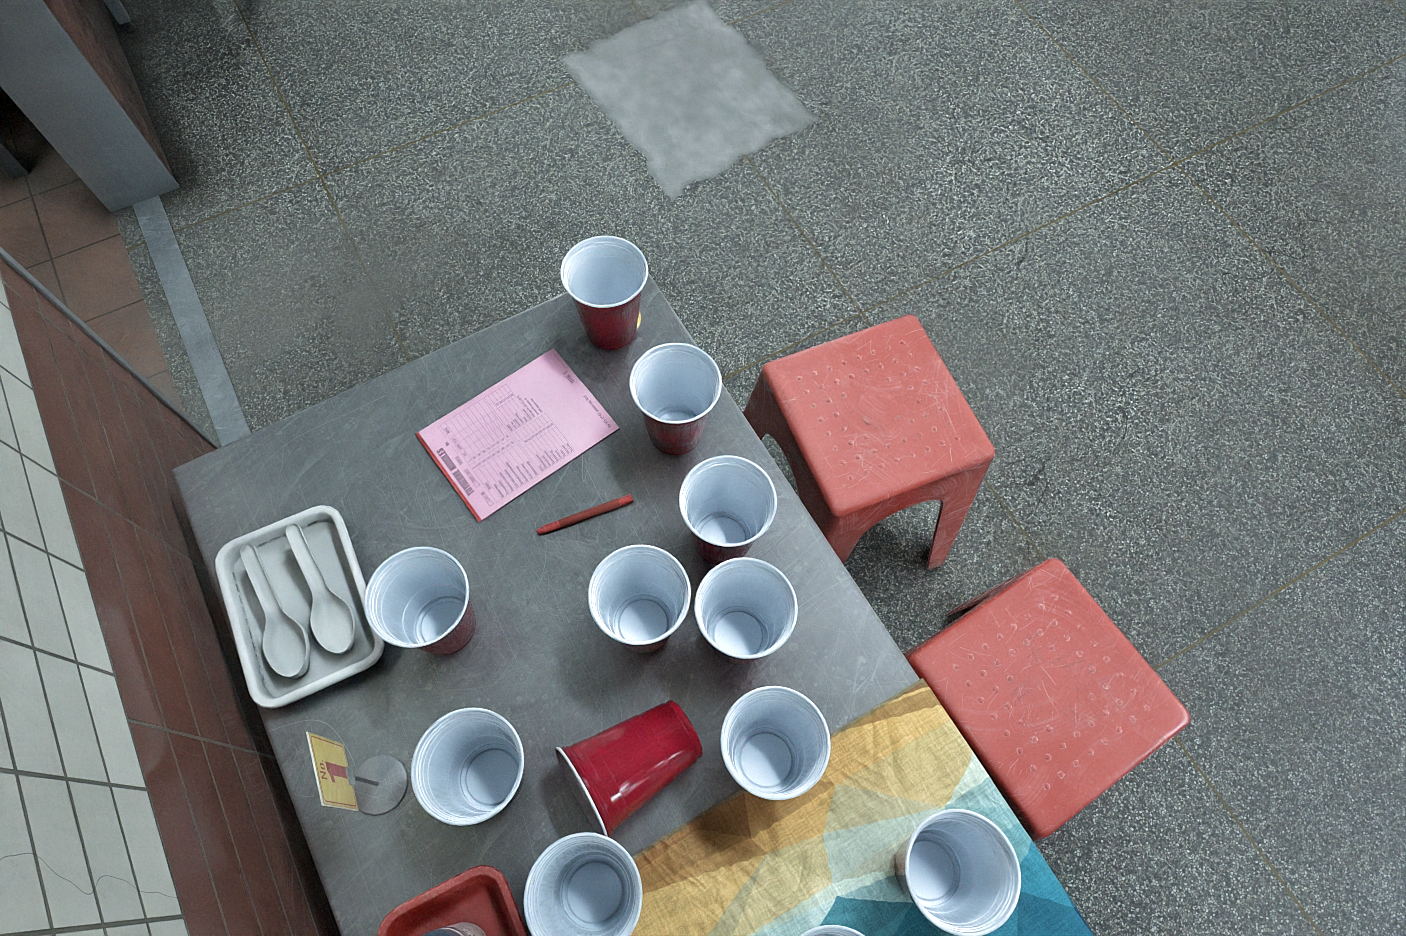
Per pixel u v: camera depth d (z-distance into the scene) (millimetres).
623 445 1015
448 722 782
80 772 612
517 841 841
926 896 825
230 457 997
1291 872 1508
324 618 917
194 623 929
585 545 964
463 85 2209
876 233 2049
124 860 613
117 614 774
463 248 2004
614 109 2188
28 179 2055
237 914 727
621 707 895
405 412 1026
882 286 1988
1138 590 1708
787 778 868
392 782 853
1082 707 1164
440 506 979
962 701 1161
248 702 968
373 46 2257
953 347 1926
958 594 1696
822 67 2265
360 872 827
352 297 1942
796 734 855
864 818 856
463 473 992
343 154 2108
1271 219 2095
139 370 1854
